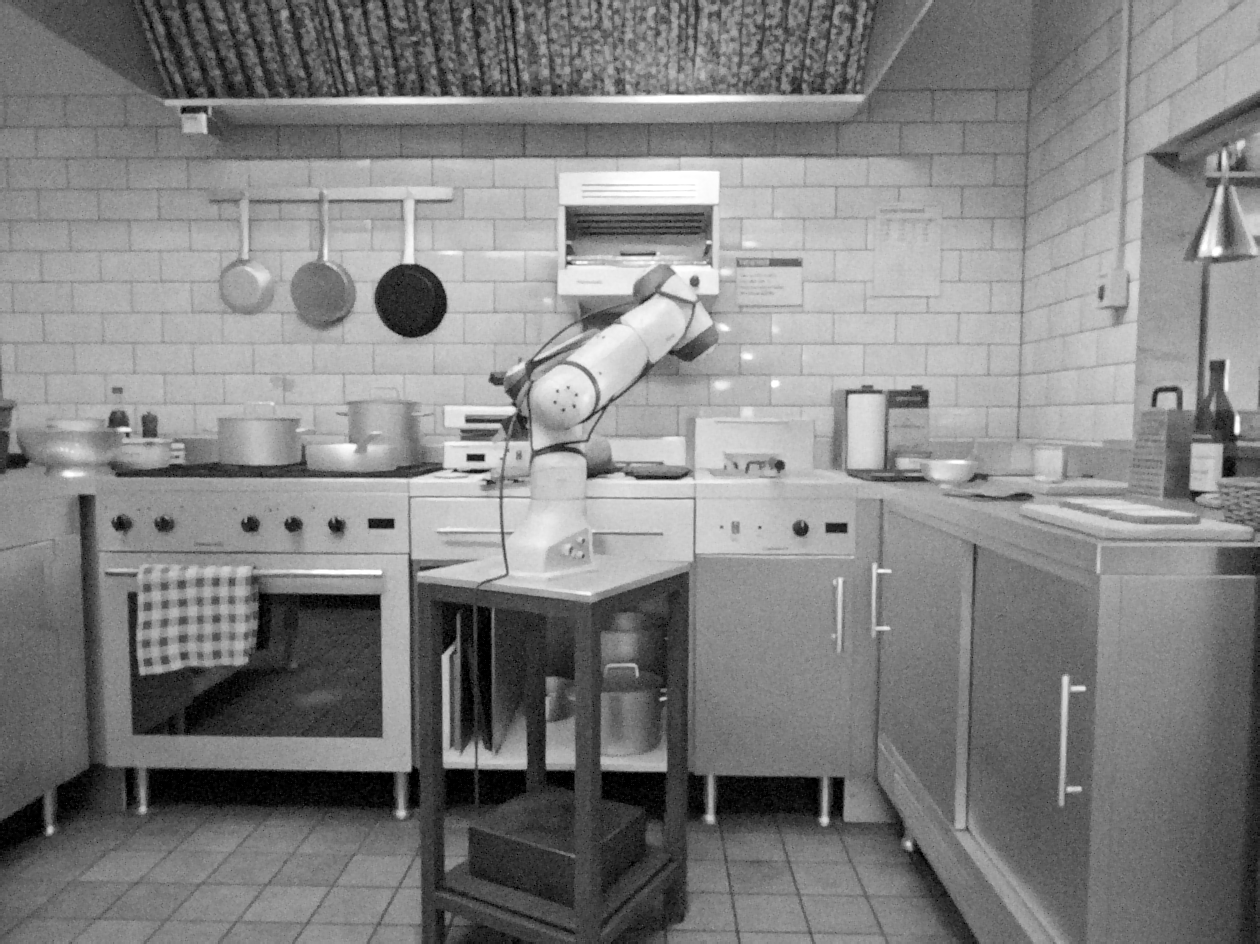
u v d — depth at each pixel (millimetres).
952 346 2905
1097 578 1156
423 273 2877
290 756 2318
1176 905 1174
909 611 2014
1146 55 2168
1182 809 1165
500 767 2335
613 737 2376
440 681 1746
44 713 2161
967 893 1614
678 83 2681
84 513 2321
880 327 2907
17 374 2996
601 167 2898
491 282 2933
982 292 2890
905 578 2047
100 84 2924
